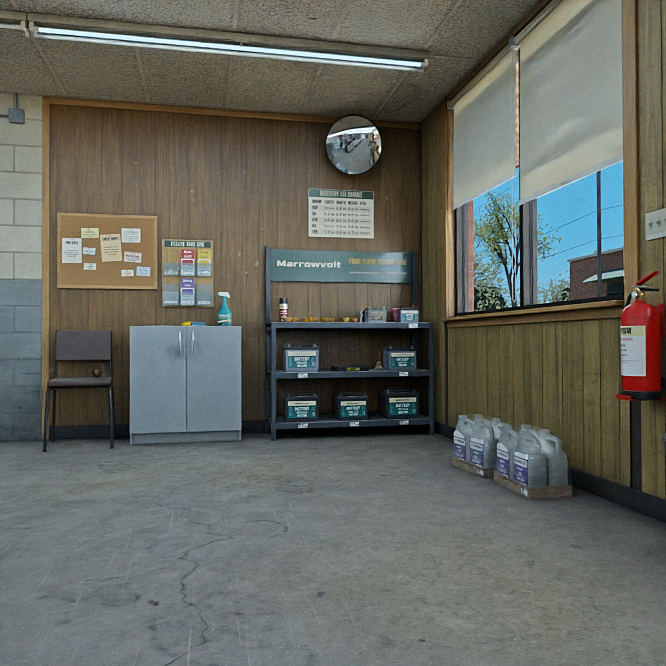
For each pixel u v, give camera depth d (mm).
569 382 3201
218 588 1866
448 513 2671
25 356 4727
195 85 4601
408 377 5345
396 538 2334
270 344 5107
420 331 5372
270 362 5105
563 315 3231
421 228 5416
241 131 5080
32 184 4753
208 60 4194
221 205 5040
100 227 4837
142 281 4896
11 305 4713
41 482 3294
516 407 3747
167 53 4090
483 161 4266
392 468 3625
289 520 2575
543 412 3448
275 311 5119
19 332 4722
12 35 3840
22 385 4720
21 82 4528
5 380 4697
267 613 1693
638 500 2679
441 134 4890
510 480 3093
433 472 3510
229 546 2250
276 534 2388
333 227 5223
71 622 1642
